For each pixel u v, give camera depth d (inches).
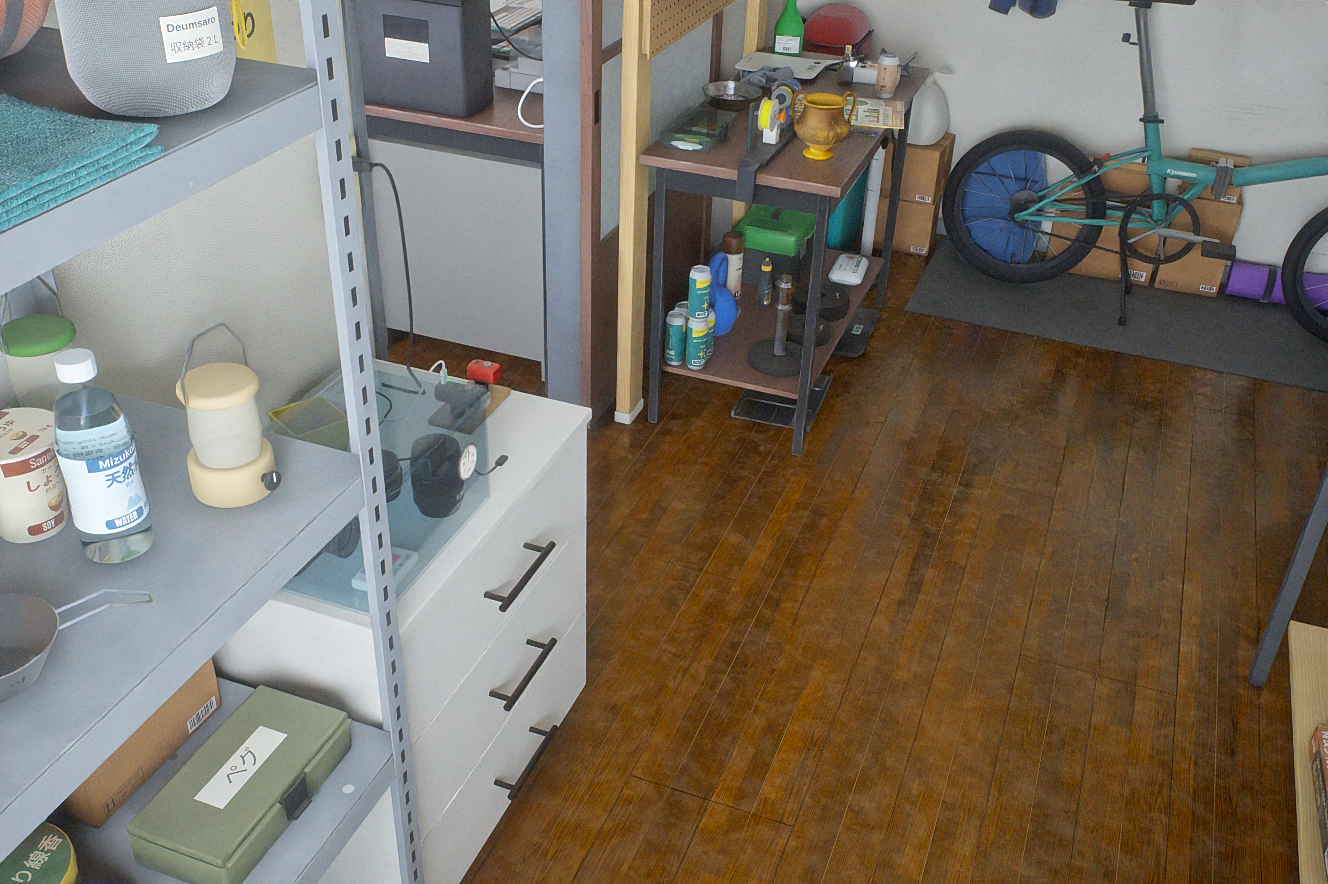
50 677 43.52
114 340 64.36
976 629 104.84
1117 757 93.35
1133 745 94.42
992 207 160.10
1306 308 148.29
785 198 112.88
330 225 50.12
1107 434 131.41
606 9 110.00
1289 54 148.30
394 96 122.29
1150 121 143.12
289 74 46.04
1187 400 137.93
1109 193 156.10
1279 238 158.78
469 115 121.15
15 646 44.57
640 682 98.20
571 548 84.78
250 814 56.93
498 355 140.95
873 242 168.75
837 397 135.83
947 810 88.57
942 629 104.69
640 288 123.81
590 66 108.66
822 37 150.51
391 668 60.94
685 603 106.33
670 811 87.63
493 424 79.65
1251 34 148.68
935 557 112.84
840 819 87.56
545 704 86.83
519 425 79.65
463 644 71.46
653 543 113.11
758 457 125.45
